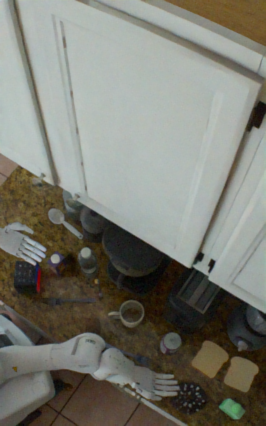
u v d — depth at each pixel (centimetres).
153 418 227.3
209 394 148.6
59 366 131.7
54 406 229.4
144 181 95.8
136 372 136.5
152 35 59.2
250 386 148.4
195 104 66.6
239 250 93.6
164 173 88.3
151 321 159.9
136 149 87.2
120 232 139.0
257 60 54.3
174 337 145.9
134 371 134.9
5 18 74.6
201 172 79.0
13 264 168.6
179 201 93.9
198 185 82.9
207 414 145.5
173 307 144.1
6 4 71.6
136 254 135.9
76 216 173.4
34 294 163.7
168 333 146.9
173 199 94.7
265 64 54.0
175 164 83.4
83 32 67.6
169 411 146.1
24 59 84.7
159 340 157.0
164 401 147.6
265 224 80.1
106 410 229.0
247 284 106.9
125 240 137.8
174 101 68.9
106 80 74.7
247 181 76.3
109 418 227.2
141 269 134.5
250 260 96.1
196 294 144.8
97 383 235.4
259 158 69.5
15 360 136.8
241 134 65.2
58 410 228.5
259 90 56.7
